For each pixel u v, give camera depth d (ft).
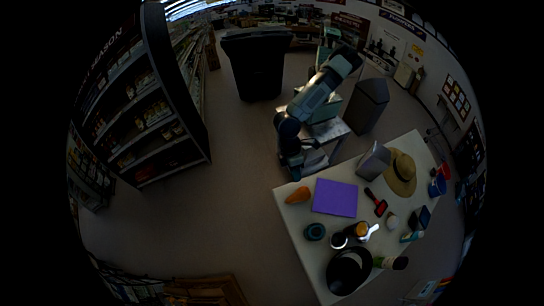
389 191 2.268
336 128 3.351
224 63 9.651
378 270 1.574
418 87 7.859
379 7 4.354
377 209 2.076
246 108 6.684
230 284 2.856
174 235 3.968
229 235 4.144
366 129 5.622
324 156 4.676
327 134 3.257
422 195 2.146
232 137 5.876
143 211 4.237
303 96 1.289
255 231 4.233
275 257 3.845
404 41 5.708
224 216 4.430
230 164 5.304
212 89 7.695
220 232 4.175
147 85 2.067
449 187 4.361
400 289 2.424
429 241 3.216
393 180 2.329
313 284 1.616
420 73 6.206
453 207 3.575
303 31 8.519
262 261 3.778
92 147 1.533
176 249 3.722
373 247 1.811
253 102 6.887
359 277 1.507
